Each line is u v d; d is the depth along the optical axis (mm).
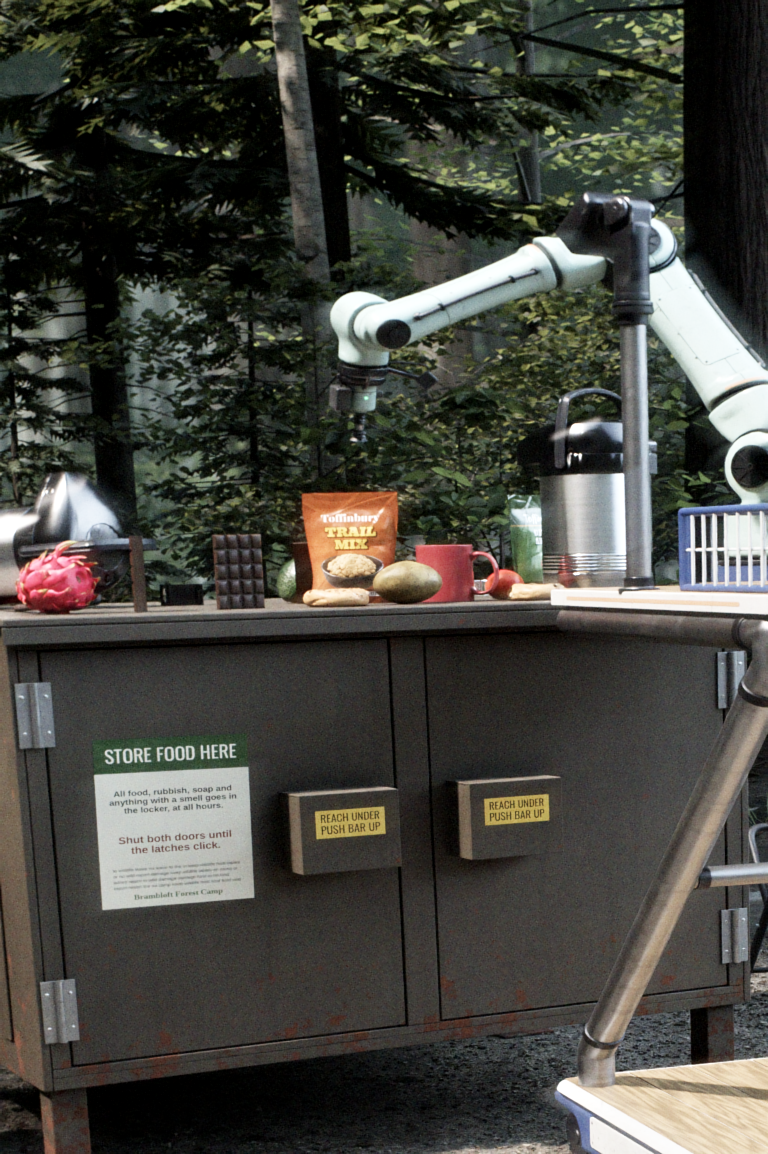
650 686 3412
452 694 3261
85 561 3343
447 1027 3357
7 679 2958
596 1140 3165
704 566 2736
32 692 2963
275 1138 3478
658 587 2936
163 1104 3723
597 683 3369
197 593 3481
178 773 3089
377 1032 3304
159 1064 3155
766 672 2572
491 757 3309
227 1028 3194
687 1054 4015
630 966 3060
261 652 3113
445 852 3303
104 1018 3105
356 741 3204
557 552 3467
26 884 3019
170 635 3011
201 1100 3745
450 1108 3659
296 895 3205
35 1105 3726
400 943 3296
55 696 2990
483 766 3306
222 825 3133
